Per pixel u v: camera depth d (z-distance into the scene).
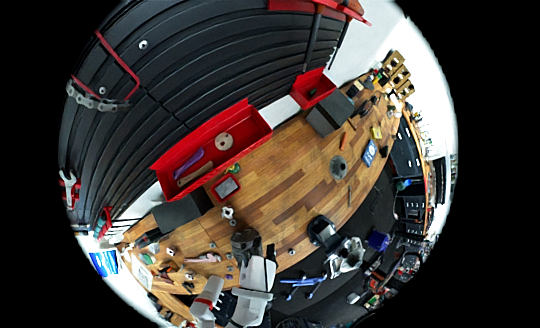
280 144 0.577
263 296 0.111
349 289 0.677
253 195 0.519
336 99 0.454
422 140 0.583
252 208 0.504
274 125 0.608
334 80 0.514
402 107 0.708
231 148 0.269
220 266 0.414
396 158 1.089
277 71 0.202
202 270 0.397
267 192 0.522
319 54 0.199
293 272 1.002
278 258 0.432
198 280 0.368
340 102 0.451
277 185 0.530
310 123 0.594
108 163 0.092
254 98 0.241
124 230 0.414
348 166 0.545
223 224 0.483
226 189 0.514
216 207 0.504
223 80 0.159
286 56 0.176
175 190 0.243
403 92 0.667
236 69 0.145
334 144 0.576
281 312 0.666
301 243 0.452
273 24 0.096
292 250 0.430
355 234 1.095
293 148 0.572
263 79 0.199
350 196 0.491
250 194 0.520
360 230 1.103
